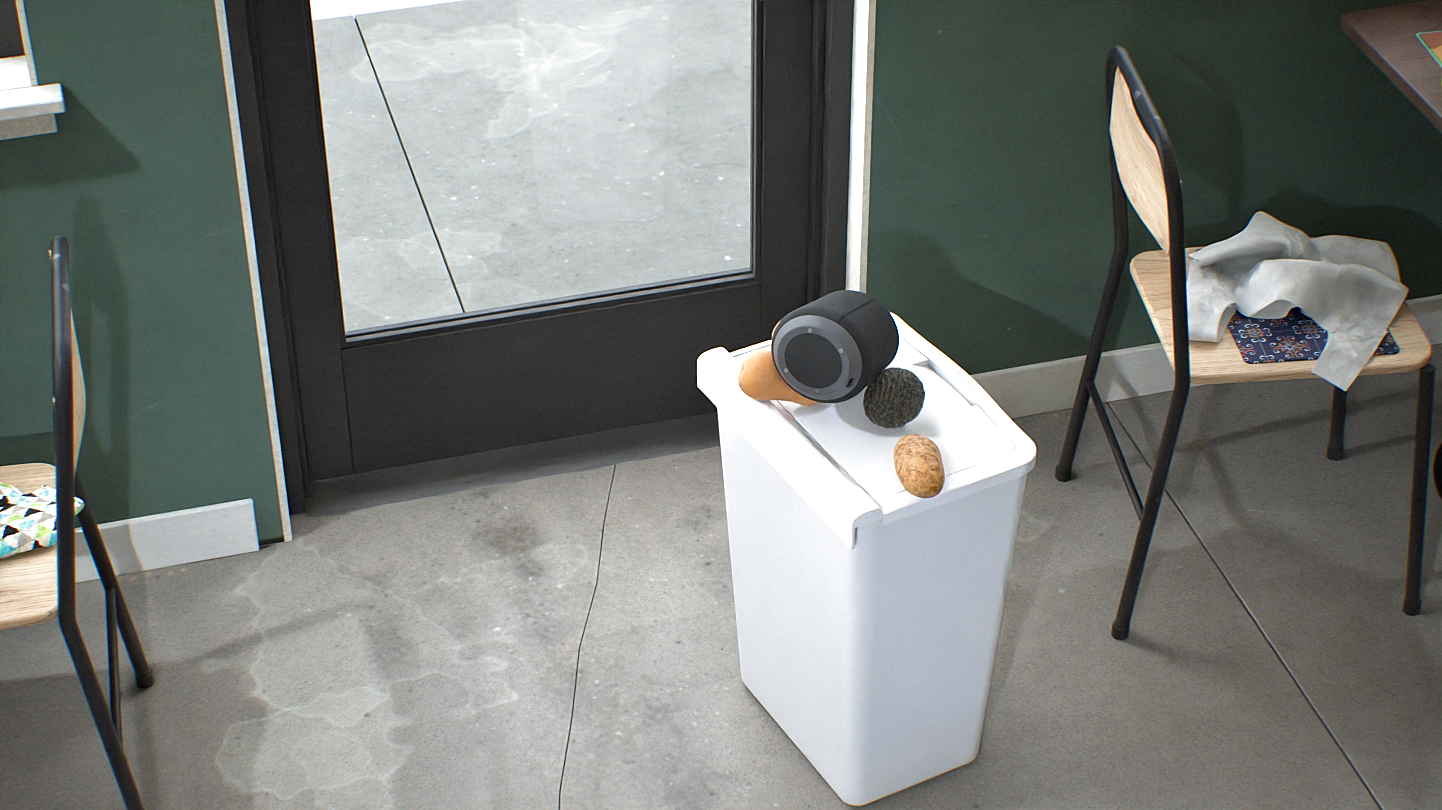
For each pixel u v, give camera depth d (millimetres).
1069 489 4389
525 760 3893
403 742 3924
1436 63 4010
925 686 3712
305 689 4015
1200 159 4343
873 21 4022
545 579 4215
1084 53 4161
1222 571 4224
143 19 3702
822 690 3733
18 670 4052
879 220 4240
